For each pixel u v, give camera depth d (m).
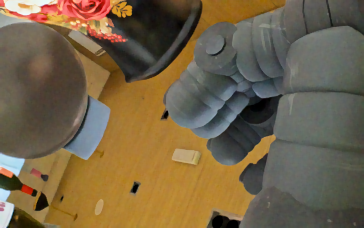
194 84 0.076
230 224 1.746
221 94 0.076
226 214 1.889
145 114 3.661
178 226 2.061
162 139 3.006
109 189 3.285
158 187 2.570
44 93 0.298
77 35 5.024
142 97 4.040
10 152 0.270
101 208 3.157
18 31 0.299
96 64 5.977
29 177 4.668
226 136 0.101
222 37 0.075
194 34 3.672
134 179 2.976
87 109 0.334
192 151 2.403
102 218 3.012
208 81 0.075
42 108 0.294
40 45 0.308
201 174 2.243
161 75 3.948
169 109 0.079
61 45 0.323
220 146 0.100
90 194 3.632
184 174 2.403
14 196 4.415
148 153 3.063
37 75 0.297
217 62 0.073
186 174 2.383
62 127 0.305
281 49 0.065
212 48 0.076
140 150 3.237
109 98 5.237
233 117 0.093
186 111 0.076
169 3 0.177
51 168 4.987
